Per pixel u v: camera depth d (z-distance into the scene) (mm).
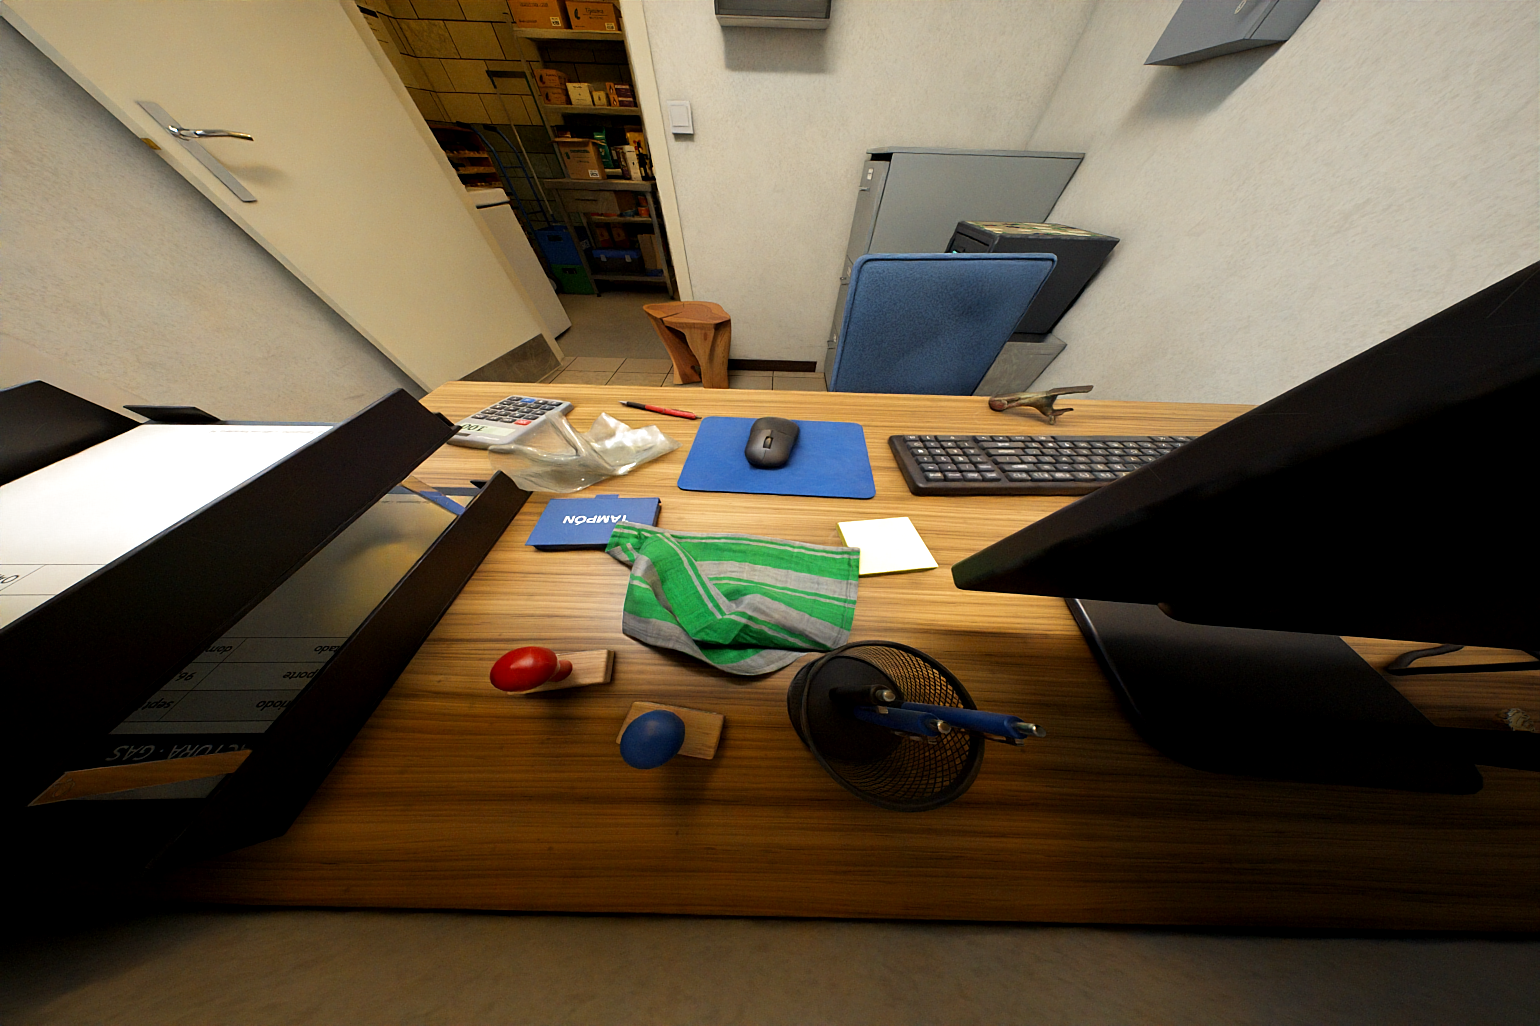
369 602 264
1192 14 665
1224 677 234
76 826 177
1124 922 165
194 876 168
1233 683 231
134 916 160
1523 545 79
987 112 1156
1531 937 170
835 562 304
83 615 124
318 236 1016
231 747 199
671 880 171
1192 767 202
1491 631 114
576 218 3854
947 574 302
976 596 287
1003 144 1223
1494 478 68
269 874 169
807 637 244
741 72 1093
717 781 198
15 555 176
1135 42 854
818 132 1207
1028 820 190
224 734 203
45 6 634
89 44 675
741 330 1886
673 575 282
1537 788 205
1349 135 522
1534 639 120
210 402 967
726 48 1052
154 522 193
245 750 164
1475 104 427
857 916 164
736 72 1093
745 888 170
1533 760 135
